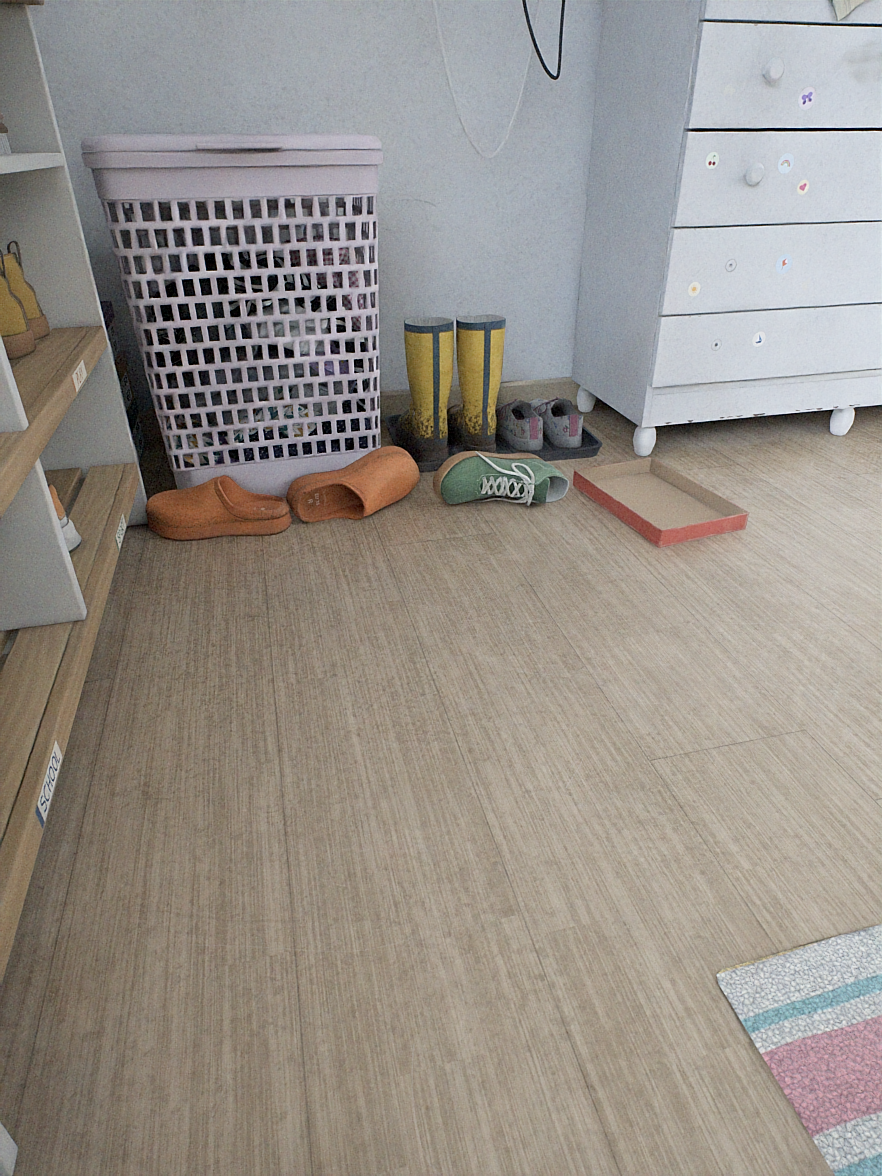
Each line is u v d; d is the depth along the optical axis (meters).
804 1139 0.487
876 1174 0.466
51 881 0.661
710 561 1.157
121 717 0.850
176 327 1.166
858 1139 0.482
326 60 1.375
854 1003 0.556
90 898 0.646
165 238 1.368
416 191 1.524
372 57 1.390
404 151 1.482
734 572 1.127
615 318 1.535
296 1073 0.524
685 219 1.282
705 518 1.282
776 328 1.433
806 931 0.615
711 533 1.224
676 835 0.701
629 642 0.972
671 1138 0.488
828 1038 0.534
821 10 1.167
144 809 0.732
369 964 0.593
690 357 1.419
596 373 1.656
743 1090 0.513
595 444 1.567
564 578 1.115
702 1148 0.483
